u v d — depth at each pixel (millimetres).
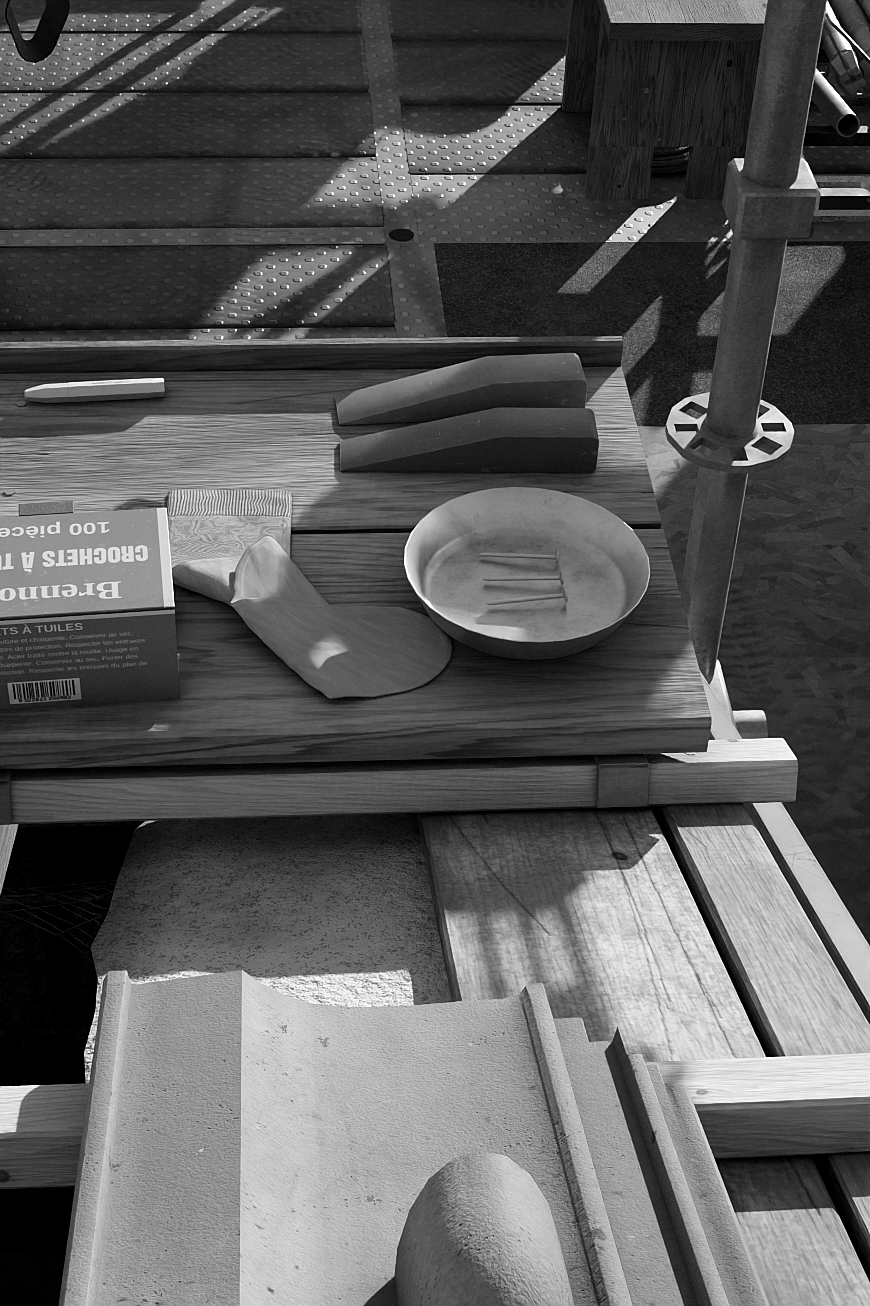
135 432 1393
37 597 1153
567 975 1030
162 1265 702
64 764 1185
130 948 1122
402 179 4302
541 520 1301
